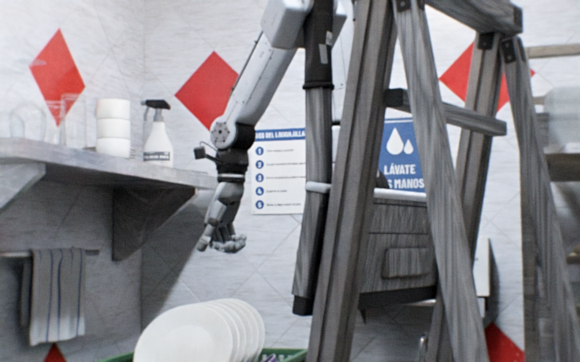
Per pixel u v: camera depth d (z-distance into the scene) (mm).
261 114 1689
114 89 2574
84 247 2380
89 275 2402
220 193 1684
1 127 2031
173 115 2722
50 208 2222
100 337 2451
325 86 1256
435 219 1133
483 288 2303
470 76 1562
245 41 2668
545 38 2400
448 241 1120
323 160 1244
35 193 2159
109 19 2556
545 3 2407
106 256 2498
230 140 1673
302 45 1332
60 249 2140
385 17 1196
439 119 1152
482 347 1104
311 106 1258
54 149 1711
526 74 1526
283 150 2599
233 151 1685
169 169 2233
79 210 2360
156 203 2504
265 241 2598
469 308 1099
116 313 2545
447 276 1118
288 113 2608
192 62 2717
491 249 2399
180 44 2734
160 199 2502
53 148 1708
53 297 2087
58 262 2122
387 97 1208
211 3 2713
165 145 2576
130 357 2391
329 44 1263
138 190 2525
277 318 2568
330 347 1209
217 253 2641
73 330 2186
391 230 1415
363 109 1202
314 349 1224
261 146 2621
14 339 2057
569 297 1449
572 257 1690
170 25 2750
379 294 1425
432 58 1179
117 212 2540
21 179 1717
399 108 1218
